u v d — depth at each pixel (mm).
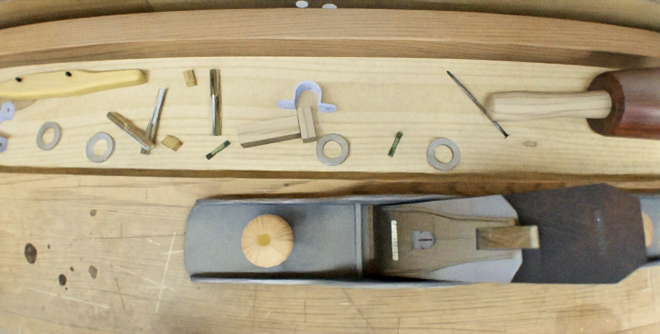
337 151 366
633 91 303
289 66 392
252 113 378
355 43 366
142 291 295
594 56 367
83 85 370
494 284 294
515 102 332
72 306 291
